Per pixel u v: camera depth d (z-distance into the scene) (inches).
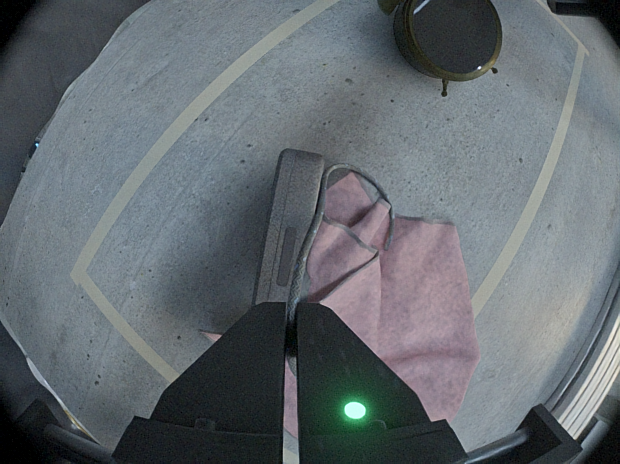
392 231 9.20
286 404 8.08
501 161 9.79
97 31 8.67
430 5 6.77
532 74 10.05
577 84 10.14
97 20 8.22
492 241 9.65
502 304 9.56
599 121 10.09
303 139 9.69
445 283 9.29
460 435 9.30
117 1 8.45
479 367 9.44
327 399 2.38
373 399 2.38
